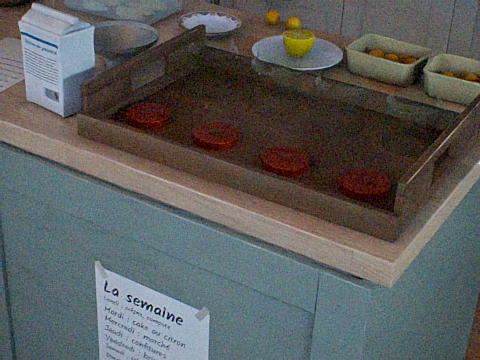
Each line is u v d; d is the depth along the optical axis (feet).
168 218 3.846
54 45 4.136
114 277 4.262
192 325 4.095
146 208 3.897
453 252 4.532
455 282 4.819
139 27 4.984
